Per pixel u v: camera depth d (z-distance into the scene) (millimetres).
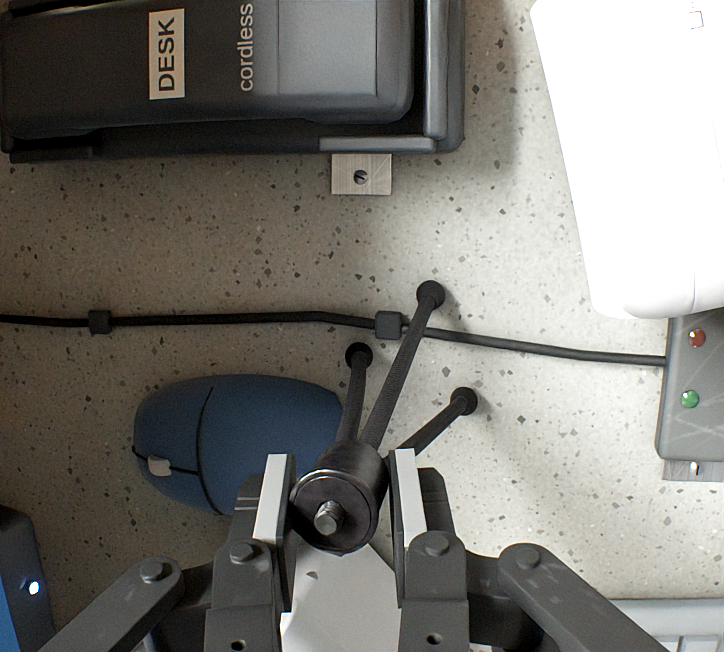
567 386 276
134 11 225
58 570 363
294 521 160
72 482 345
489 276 274
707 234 136
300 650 219
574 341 271
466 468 293
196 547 335
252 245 293
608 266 163
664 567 283
